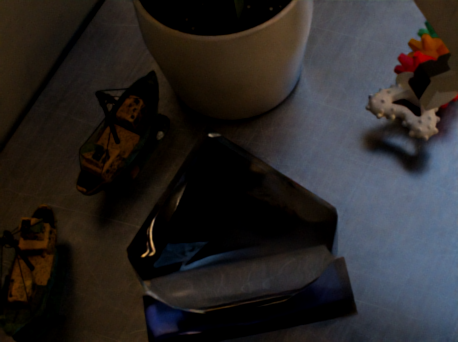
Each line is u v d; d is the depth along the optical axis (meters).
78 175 0.772
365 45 0.851
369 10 0.871
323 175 0.790
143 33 0.754
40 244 0.734
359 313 0.726
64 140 0.835
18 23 0.809
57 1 0.855
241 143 0.814
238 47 0.712
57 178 0.816
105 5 0.908
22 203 0.807
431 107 0.390
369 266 0.745
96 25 0.897
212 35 0.723
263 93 0.784
